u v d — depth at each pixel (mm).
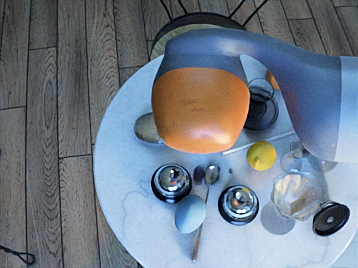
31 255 1571
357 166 951
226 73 554
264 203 914
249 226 893
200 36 559
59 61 1957
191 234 885
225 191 917
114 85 1904
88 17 2067
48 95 1881
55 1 2113
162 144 949
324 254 867
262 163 892
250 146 924
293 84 531
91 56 1969
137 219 897
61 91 1889
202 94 538
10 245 1600
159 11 2085
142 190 924
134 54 1975
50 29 2036
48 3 2107
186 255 867
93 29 2036
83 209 1667
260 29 2046
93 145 1782
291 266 857
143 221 896
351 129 501
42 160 1751
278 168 948
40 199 1681
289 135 982
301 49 552
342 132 506
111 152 960
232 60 570
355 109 495
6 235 1616
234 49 567
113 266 1576
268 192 925
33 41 2006
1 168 1733
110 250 1601
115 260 1586
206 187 928
